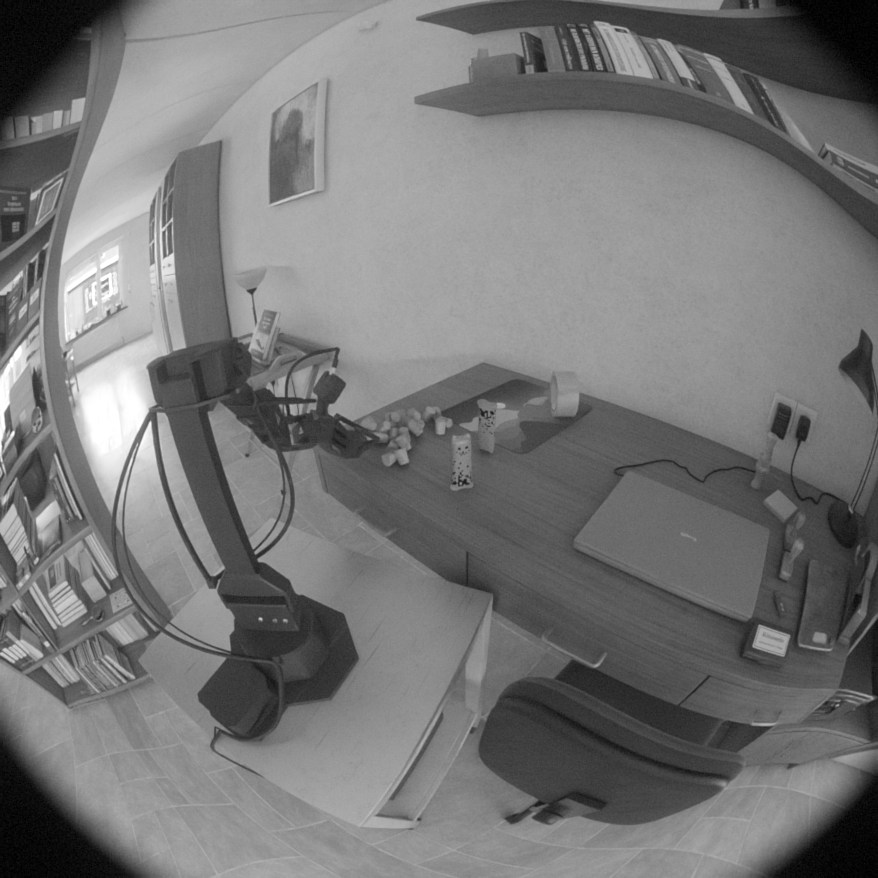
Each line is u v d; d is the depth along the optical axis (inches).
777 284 22.97
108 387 145.49
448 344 53.38
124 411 117.91
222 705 14.22
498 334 47.21
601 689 25.96
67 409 28.39
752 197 20.59
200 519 70.22
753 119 9.51
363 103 43.77
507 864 15.13
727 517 23.24
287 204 67.07
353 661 19.90
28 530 18.94
